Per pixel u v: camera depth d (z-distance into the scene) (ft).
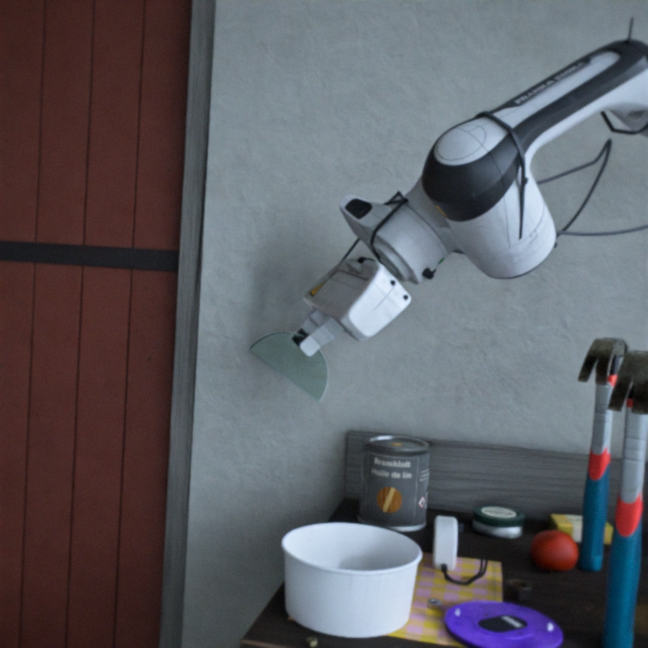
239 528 4.815
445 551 3.478
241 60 4.673
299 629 2.848
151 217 4.977
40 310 5.176
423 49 4.441
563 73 2.522
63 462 5.192
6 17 5.129
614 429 4.316
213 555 4.860
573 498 4.316
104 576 5.166
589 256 4.301
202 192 4.792
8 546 5.311
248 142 4.687
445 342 4.492
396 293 2.631
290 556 2.883
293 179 4.639
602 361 3.462
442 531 3.494
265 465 4.759
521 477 4.371
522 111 2.466
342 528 3.283
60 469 5.199
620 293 4.276
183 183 4.817
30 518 5.265
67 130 5.073
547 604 3.219
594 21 4.239
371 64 4.508
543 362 4.380
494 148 2.388
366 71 4.516
